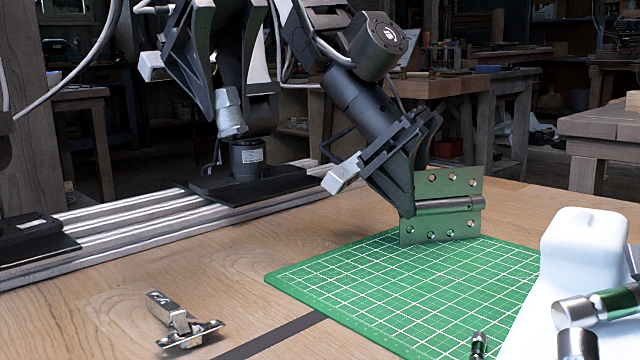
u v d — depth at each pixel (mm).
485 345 453
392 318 515
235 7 530
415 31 3374
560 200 872
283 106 4034
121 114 6008
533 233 732
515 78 3436
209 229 778
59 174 1399
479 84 3041
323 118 3450
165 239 732
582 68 6551
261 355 466
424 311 527
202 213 766
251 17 532
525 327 216
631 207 827
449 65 3544
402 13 8958
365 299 555
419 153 678
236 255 688
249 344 484
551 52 6280
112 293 593
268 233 764
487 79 3090
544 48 6165
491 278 594
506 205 856
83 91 2651
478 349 438
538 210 827
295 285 592
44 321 537
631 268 228
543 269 251
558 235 244
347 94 648
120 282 620
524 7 7130
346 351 468
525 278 591
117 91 5934
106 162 2828
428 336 482
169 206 804
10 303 577
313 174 992
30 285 620
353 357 459
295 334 498
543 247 247
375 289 576
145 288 603
